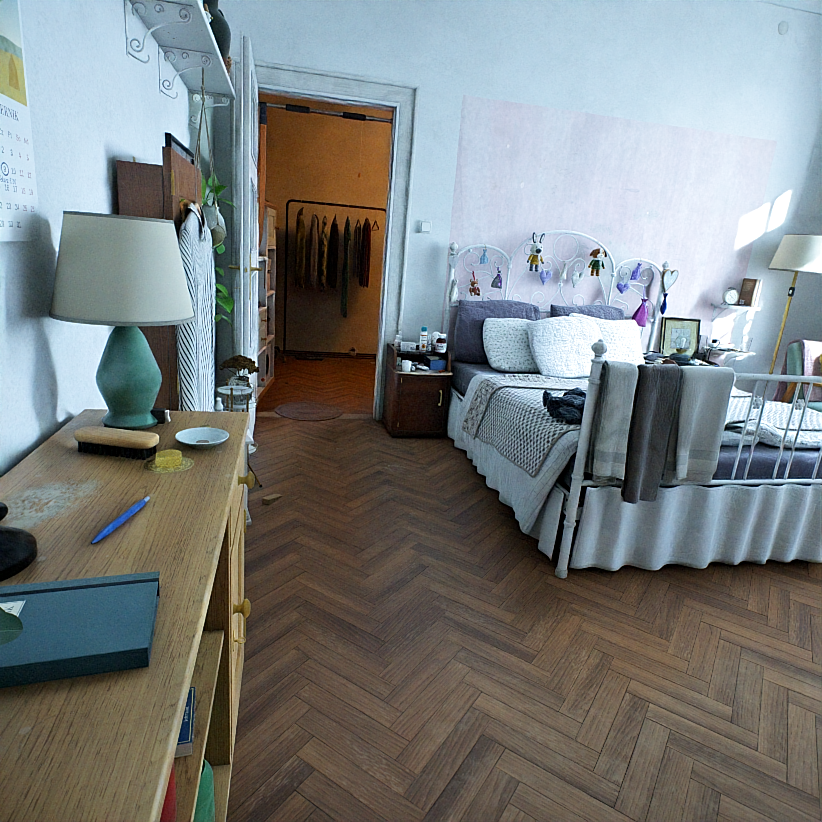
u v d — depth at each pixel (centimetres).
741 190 422.8
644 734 153.3
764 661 186.8
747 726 159.0
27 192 100.7
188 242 153.4
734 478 237.3
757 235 436.1
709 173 414.1
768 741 154.4
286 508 265.6
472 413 320.8
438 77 360.0
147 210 151.8
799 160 425.7
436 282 396.5
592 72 378.0
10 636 41.6
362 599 201.7
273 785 130.2
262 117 353.2
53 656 51.3
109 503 85.2
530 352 373.6
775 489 233.8
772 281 450.1
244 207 274.7
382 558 229.6
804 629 205.9
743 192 423.6
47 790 41.5
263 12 331.6
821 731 159.4
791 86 408.3
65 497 85.9
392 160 368.4
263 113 353.0
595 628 196.5
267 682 160.3
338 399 461.1
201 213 178.0
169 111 219.0
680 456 214.8
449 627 190.6
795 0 390.5
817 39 402.5
